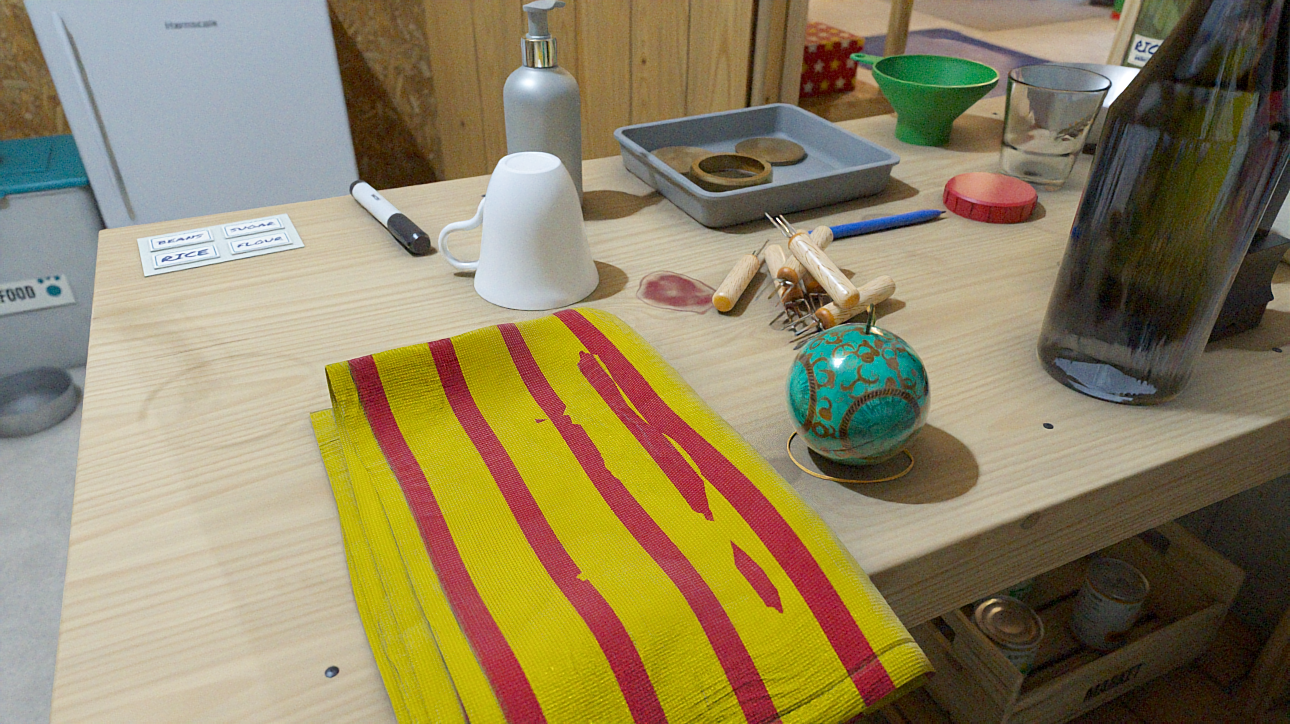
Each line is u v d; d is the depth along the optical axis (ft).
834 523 1.439
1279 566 3.752
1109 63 3.912
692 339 1.914
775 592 1.243
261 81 5.853
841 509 1.468
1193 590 3.636
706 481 1.413
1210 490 1.976
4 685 4.437
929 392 1.472
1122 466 1.577
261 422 1.641
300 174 6.253
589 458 1.537
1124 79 3.170
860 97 7.502
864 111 7.521
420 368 1.616
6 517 5.419
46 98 6.922
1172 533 3.661
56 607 4.844
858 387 1.414
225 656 1.205
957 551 1.430
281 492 1.481
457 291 2.078
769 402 1.721
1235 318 1.932
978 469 1.562
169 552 1.365
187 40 5.562
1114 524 1.856
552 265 1.984
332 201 2.510
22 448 5.968
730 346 1.893
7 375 6.360
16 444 6.002
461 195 2.565
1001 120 3.230
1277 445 2.007
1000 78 13.759
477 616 1.221
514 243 1.955
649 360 1.670
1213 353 1.901
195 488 1.487
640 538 1.364
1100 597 3.526
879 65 3.042
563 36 6.853
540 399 1.673
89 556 1.356
